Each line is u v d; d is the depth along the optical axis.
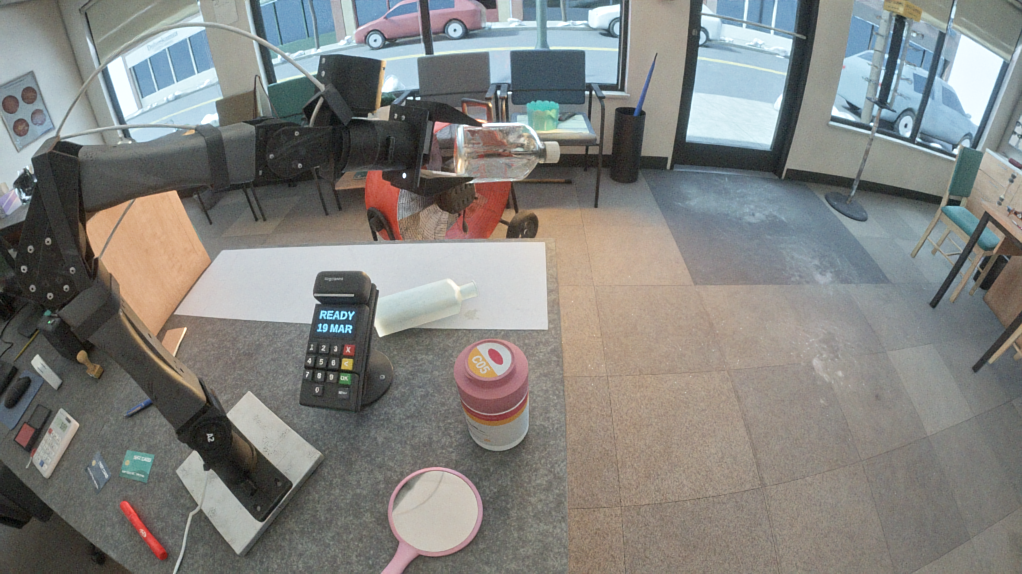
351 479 0.442
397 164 0.446
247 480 0.396
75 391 0.498
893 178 2.388
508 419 0.419
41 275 0.157
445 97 2.308
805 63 1.984
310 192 2.696
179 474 0.400
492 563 0.363
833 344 1.386
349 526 0.393
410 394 0.544
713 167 2.706
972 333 1.233
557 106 2.056
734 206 2.278
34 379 0.498
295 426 0.499
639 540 0.941
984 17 1.167
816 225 2.104
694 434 1.186
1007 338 0.858
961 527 0.596
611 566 0.891
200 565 0.316
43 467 0.335
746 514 0.938
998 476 0.647
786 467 1.027
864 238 1.984
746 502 0.969
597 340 1.537
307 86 2.263
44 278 0.160
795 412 1.179
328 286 0.500
